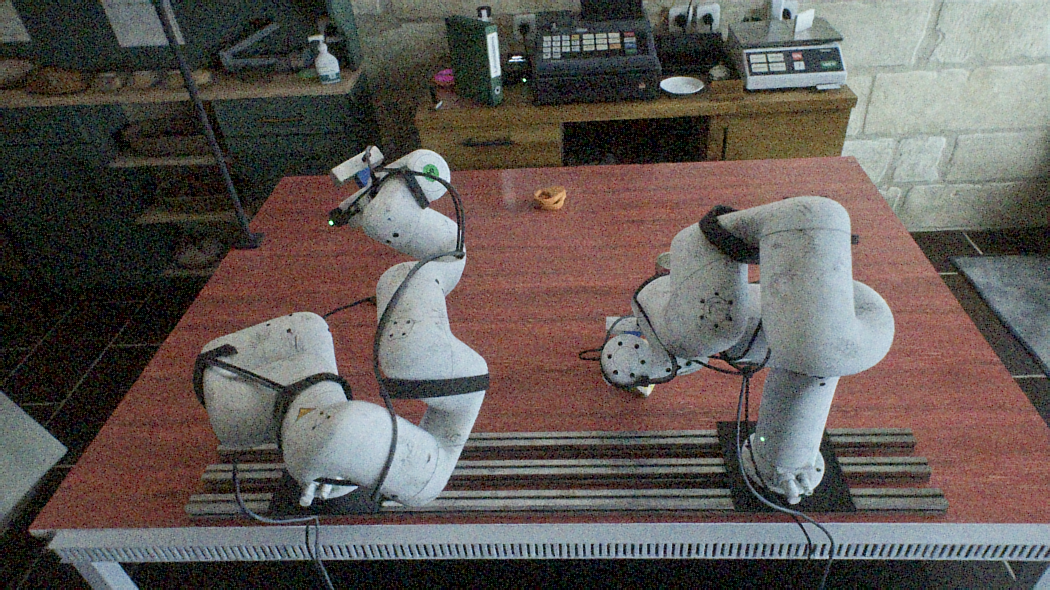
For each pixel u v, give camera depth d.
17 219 2.863
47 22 2.631
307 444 0.712
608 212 1.829
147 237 2.957
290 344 0.948
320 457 0.705
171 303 3.017
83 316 2.978
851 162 1.971
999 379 1.278
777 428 1.012
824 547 1.051
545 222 1.807
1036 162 2.926
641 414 1.257
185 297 3.047
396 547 1.086
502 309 1.525
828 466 1.100
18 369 2.725
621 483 1.135
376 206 0.949
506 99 2.301
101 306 3.029
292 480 1.138
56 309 3.030
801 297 0.639
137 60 2.711
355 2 2.581
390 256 1.719
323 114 2.567
